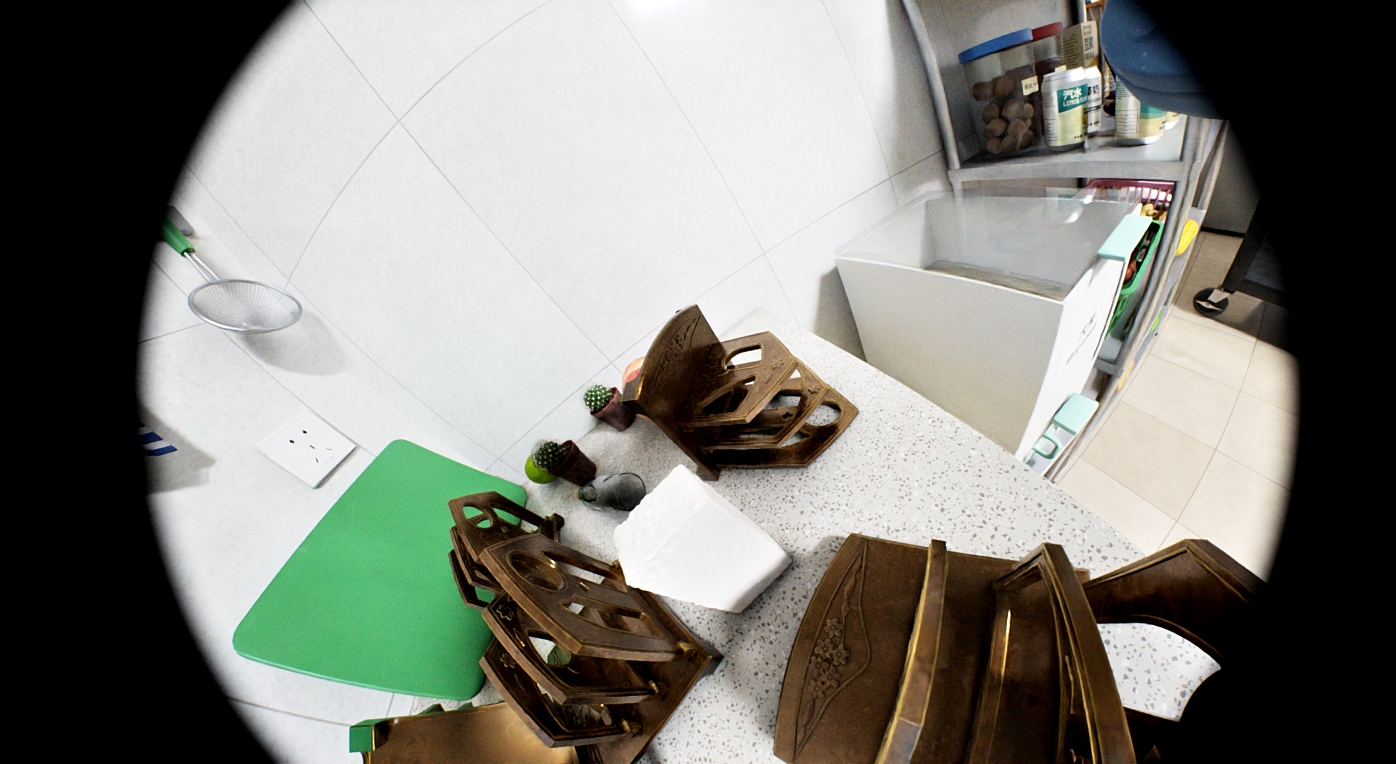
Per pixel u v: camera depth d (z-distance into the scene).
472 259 0.292
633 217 0.335
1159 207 0.331
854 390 0.229
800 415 0.195
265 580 0.099
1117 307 0.283
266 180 0.130
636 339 0.419
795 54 0.267
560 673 0.118
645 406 0.180
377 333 0.280
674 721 0.115
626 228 0.339
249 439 0.130
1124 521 0.378
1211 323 0.372
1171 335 0.470
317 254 0.201
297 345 0.212
